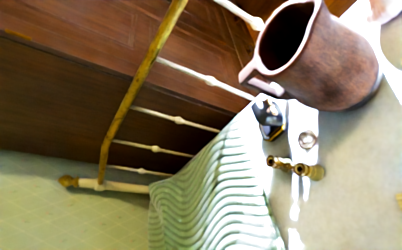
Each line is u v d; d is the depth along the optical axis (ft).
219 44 3.811
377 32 1.221
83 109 2.522
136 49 2.529
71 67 2.081
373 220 1.037
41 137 2.815
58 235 2.792
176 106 2.672
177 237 2.156
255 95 3.480
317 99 1.097
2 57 1.923
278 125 1.499
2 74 2.051
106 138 2.347
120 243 3.112
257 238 1.467
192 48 3.237
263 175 1.669
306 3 0.917
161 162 3.671
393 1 1.077
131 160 3.510
